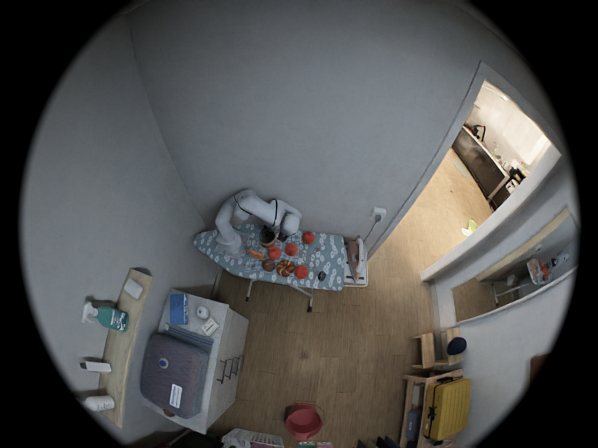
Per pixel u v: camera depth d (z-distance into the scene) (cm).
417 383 123.3
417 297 189.3
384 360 149.8
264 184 105.2
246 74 56.0
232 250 115.8
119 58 33.6
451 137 61.2
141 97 56.1
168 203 98.7
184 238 121.3
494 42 21.2
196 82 57.4
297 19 38.0
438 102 52.0
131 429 36.7
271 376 139.8
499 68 28.2
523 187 71.2
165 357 68.3
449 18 23.7
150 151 74.5
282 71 54.8
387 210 109.4
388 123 65.9
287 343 159.8
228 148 86.4
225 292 184.1
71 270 35.1
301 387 135.1
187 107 67.1
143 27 30.8
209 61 50.4
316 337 164.5
